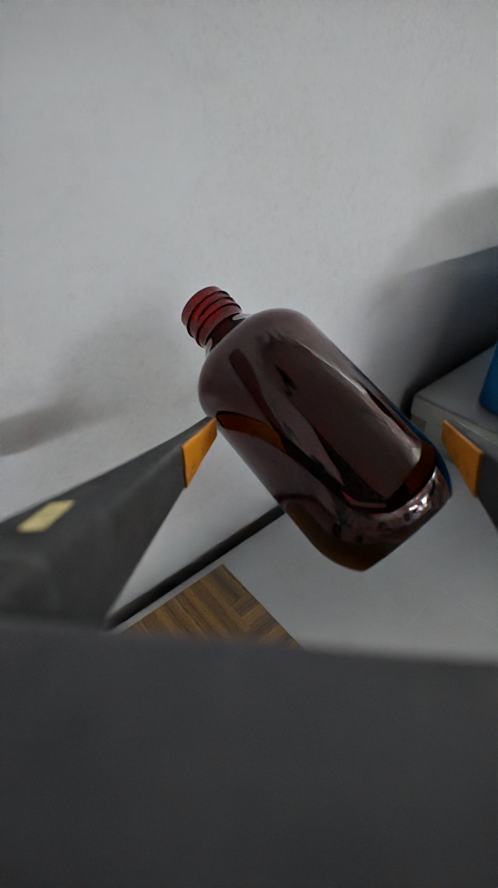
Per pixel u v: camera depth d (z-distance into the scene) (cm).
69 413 23.3
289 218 27.0
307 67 23.1
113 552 9.6
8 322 19.3
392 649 30.1
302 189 26.6
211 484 33.8
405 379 47.3
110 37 17.0
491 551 36.6
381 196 31.5
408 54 27.2
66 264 19.8
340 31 23.4
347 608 32.7
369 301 36.4
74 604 8.1
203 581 34.6
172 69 19.0
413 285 39.8
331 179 27.7
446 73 30.1
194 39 19.0
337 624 31.7
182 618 32.1
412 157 31.8
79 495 9.9
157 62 18.5
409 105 29.2
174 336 25.4
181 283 24.1
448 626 31.4
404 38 26.4
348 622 31.8
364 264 33.8
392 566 35.6
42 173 17.6
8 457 22.1
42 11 15.4
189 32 18.8
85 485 10.5
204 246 24.0
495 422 42.7
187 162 21.3
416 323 43.3
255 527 40.9
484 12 29.8
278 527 39.0
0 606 6.3
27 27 15.3
